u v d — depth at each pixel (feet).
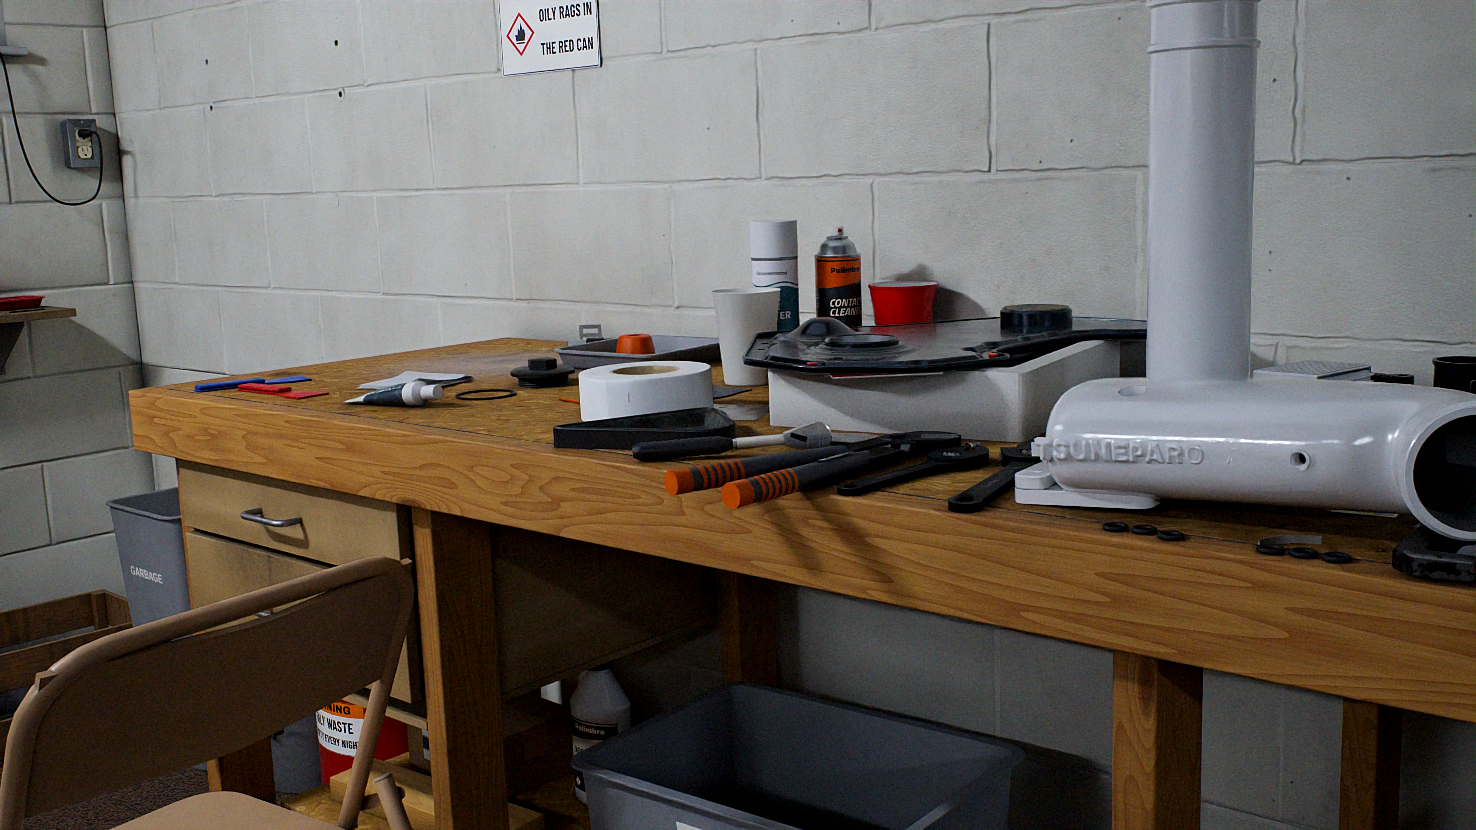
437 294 9.118
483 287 8.809
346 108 9.461
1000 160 6.343
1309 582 3.261
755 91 7.185
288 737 9.278
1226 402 3.557
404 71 9.005
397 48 9.016
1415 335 5.323
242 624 4.498
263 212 10.301
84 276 11.431
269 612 6.464
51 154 11.160
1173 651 3.507
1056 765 6.628
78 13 11.229
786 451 4.801
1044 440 3.782
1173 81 4.028
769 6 7.054
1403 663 3.151
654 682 8.333
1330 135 5.411
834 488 4.224
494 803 6.026
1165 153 4.081
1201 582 3.432
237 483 6.478
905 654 7.101
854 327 5.979
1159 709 3.718
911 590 4.001
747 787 6.987
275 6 9.817
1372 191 5.344
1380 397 3.369
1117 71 5.925
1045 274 6.284
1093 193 6.078
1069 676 6.507
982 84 6.345
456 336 9.060
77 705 4.159
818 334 5.526
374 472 5.630
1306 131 5.467
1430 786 5.534
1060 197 6.181
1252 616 3.362
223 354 10.962
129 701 4.292
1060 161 6.154
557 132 8.174
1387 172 5.301
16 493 11.178
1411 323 5.326
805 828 6.797
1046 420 4.985
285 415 5.994
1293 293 5.591
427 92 8.894
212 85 10.490
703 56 7.377
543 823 6.839
